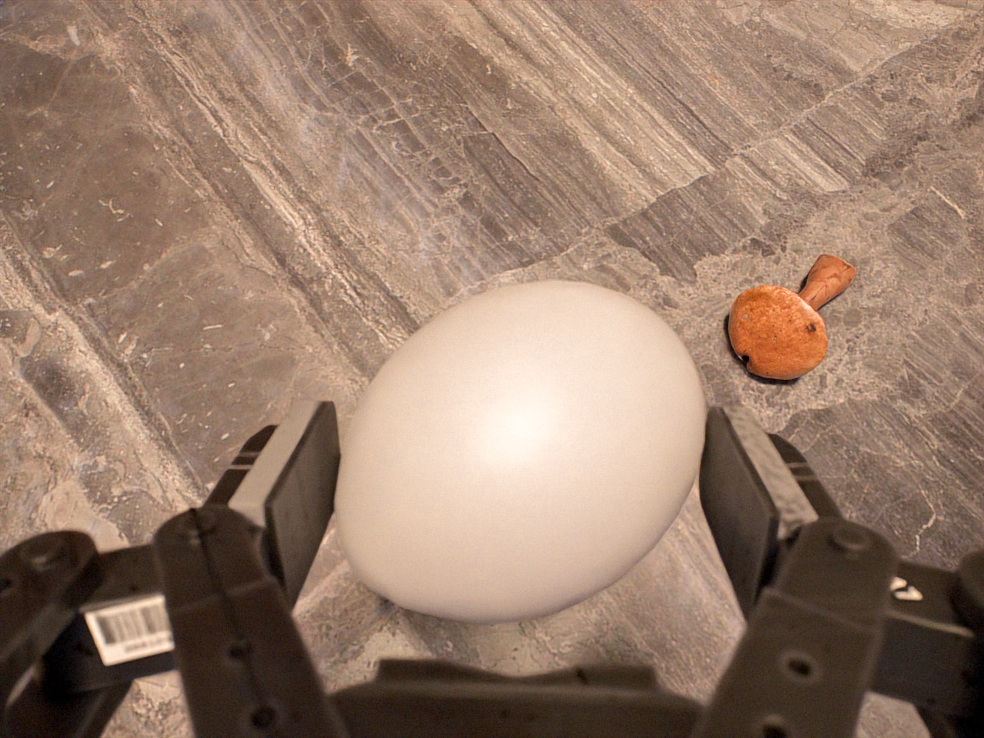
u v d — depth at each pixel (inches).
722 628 9.65
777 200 11.58
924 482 10.24
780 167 11.77
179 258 11.23
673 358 4.99
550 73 12.29
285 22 12.59
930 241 11.38
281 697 2.57
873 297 11.09
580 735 2.69
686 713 2.78
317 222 11.42
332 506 5.37
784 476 4.30
